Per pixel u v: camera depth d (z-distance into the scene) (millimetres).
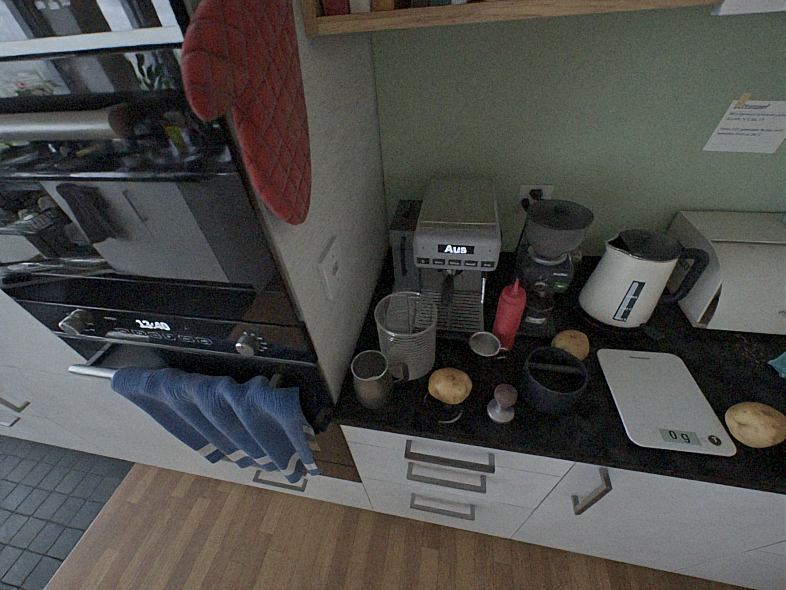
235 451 786
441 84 772
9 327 700
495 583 1120
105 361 728
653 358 697
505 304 663
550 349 658
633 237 689
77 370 655
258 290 458
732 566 886
